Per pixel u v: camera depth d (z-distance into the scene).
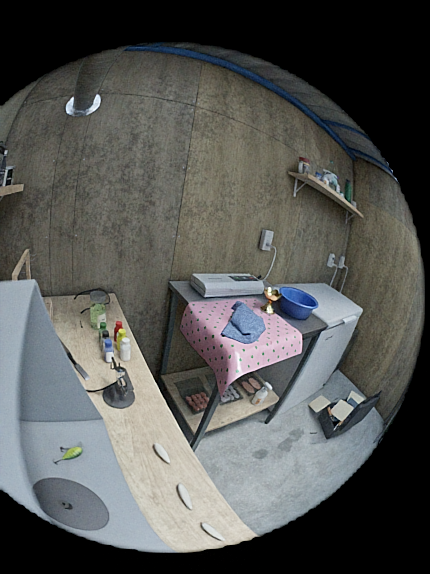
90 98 0.575
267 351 0.848
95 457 0.416
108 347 0.721
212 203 1.176
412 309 0.985
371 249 1.563
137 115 0.824
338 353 1.482
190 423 1.174
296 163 1.235
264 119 1.011
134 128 0.856
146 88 0.745
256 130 1.040
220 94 0.861
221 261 1.359
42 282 1.028
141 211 1.067
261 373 1.620
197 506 0.328
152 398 0.637
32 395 0.419
